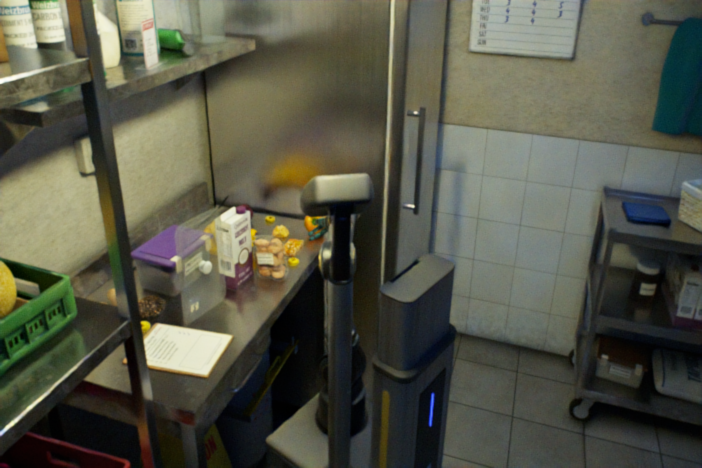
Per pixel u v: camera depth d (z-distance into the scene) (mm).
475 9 2436
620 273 2613
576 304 2784
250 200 2184
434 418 1404
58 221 1554
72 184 1584
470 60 2532
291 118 2005
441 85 2611
